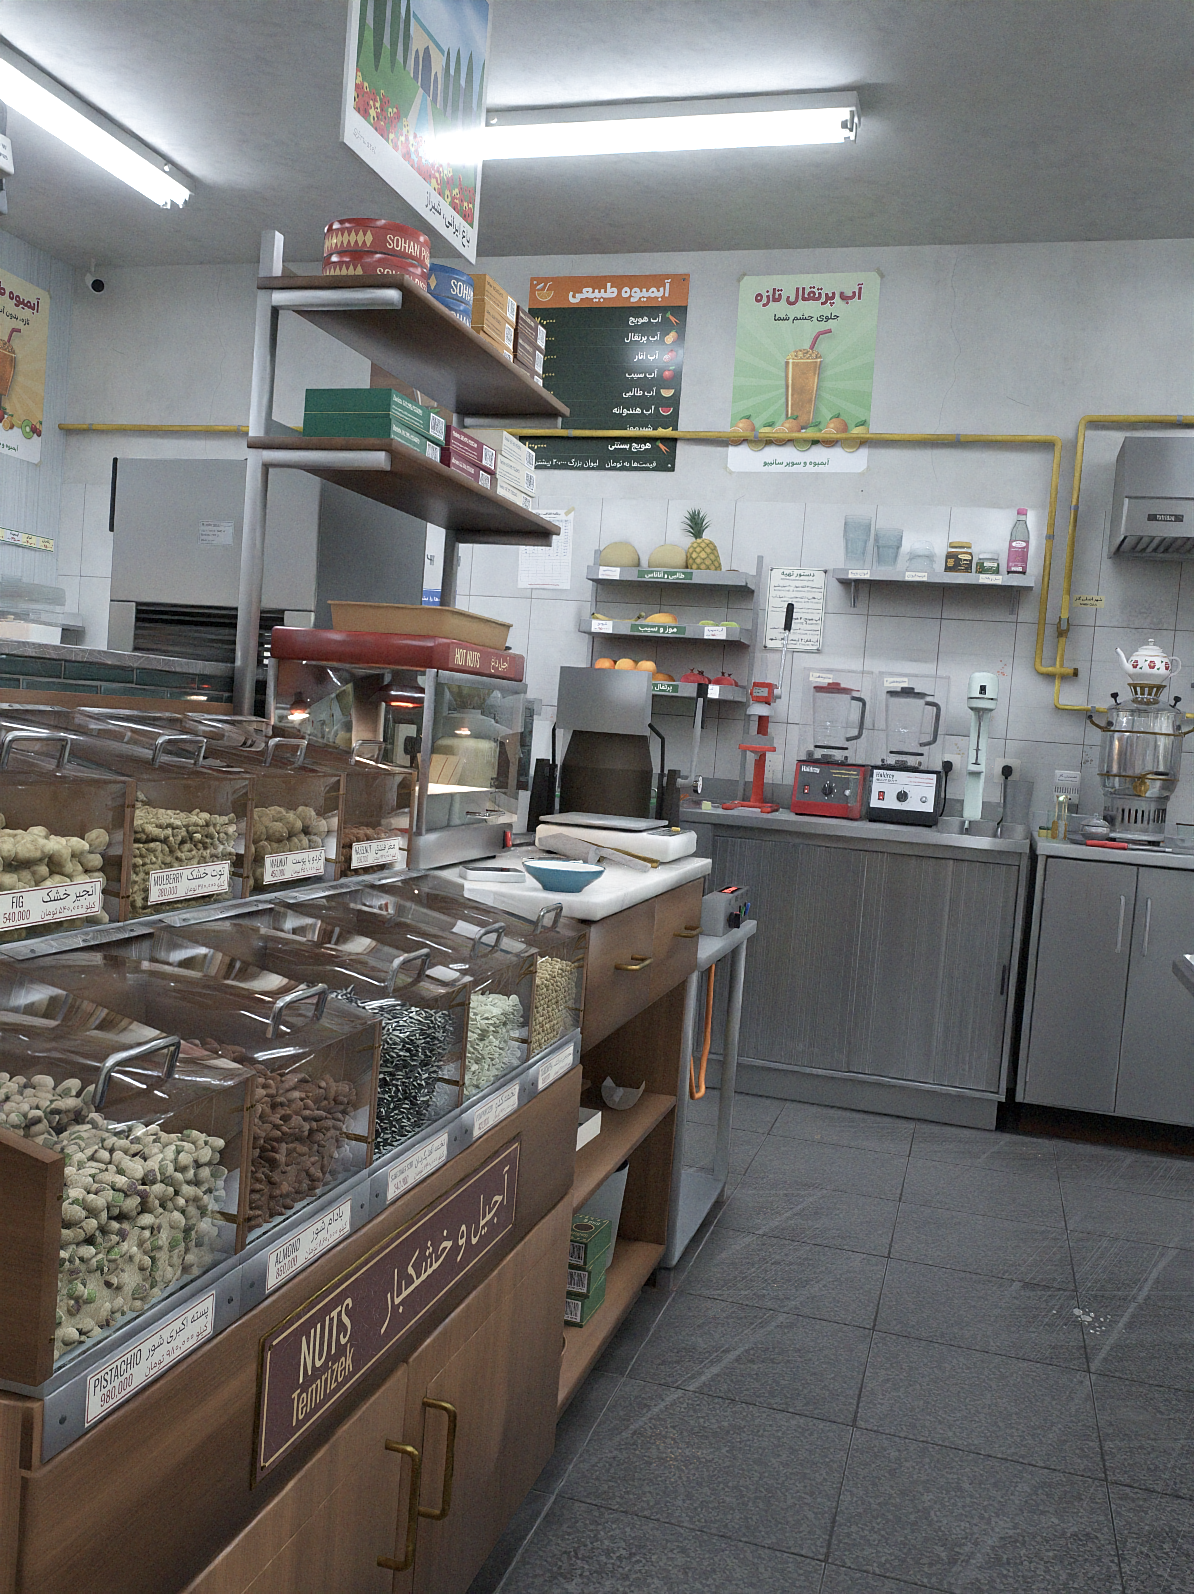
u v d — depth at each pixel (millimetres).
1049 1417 2381
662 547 4844
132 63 3806
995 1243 3209
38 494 5617
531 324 2667
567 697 3130
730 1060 3334
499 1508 1729
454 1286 1499
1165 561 4527
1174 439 4239
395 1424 1371
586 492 5099
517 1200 1699
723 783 4966
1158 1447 2304
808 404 4852
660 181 4345
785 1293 2827
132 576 2644
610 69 3629
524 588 5175
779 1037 4329
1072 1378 2539
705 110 3758
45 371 5593
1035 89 3562
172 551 2617
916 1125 4166
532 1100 1732
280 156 4377
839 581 4795
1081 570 4603
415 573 2961
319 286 2034
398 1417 1377
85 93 4021
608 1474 2092
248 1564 1096
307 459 2051
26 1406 832
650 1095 2728
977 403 4688
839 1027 4274
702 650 4985
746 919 3311
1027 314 4633
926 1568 1914
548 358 5120
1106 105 3620
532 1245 1770
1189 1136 4057
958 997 4188
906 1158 3822
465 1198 1508
